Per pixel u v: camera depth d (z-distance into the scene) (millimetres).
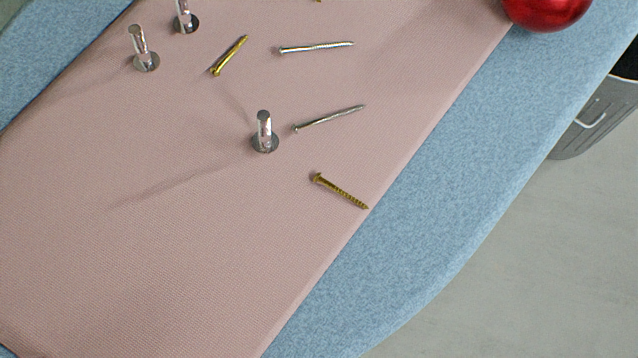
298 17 498
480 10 506
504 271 1344
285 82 479
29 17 492
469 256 449
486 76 489
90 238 434
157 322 417
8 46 483
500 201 457
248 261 433
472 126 474
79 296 421
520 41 500
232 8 498
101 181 448
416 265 438
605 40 503
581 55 498
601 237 1376
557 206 1396
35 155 452
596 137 1323
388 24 499
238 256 434
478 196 456
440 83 484
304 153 461
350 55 489
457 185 459
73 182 447
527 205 1395
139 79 475
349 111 469
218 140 462
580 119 1244
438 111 476
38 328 413
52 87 470
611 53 501
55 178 447
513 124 476
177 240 436
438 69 488
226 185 451
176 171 453
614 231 1382
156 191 447
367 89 480
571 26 506
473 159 466
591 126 1183
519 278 1340
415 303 432
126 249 433
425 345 1288
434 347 1288
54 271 426
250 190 450
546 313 1318
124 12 494
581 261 1357
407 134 469
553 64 494
